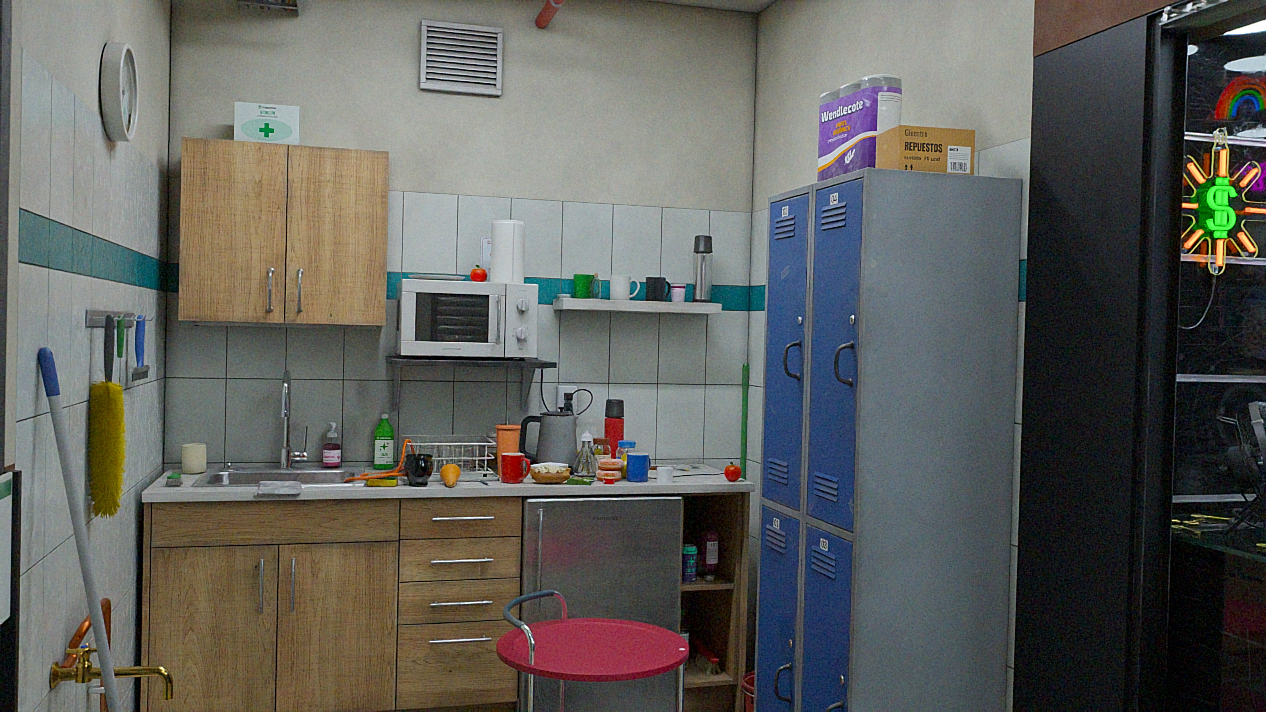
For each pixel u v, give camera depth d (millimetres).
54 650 2302
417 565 3470
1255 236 2587
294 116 3664
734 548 3819
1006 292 2600
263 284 3534
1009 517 2617
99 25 2619
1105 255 2320
